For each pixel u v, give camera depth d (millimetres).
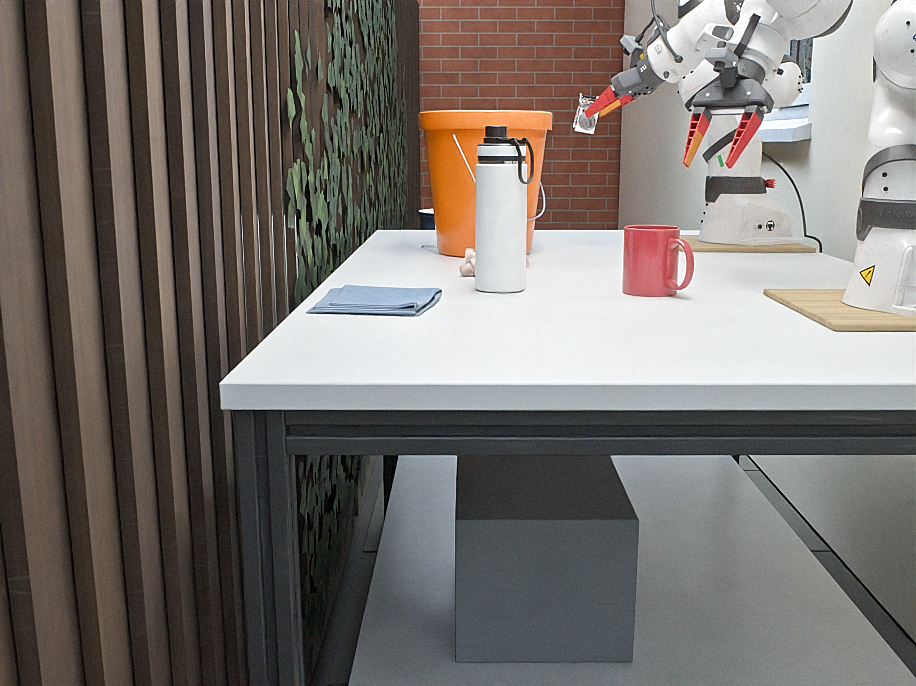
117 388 776
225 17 1089
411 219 4746
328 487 1883
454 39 5546
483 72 5584
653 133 4663
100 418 748
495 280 1371
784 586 1652
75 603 711
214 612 1061
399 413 882
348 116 2257
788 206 2691
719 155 1961
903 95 1192
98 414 741
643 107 4928
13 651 611
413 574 1704
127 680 810
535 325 1137
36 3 620
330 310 1211
